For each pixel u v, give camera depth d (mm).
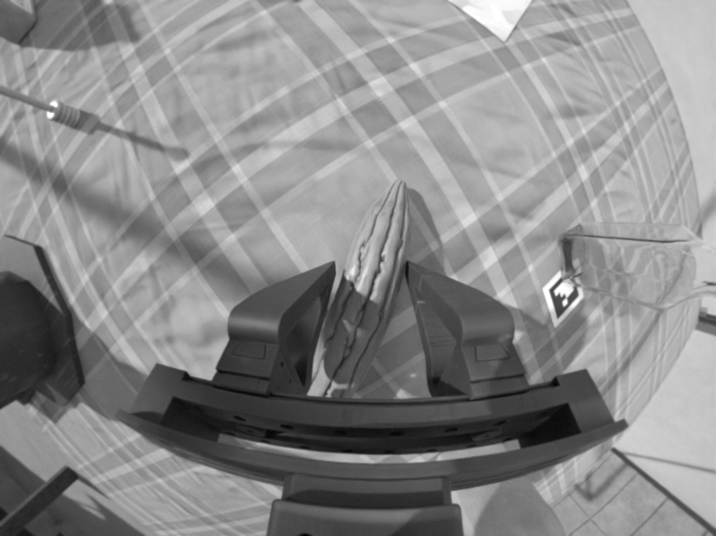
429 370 101
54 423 148
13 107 96
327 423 53
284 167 148
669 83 187
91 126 122
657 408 486
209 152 141
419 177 157
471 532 105
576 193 172
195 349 157
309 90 142
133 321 149
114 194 134
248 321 73
